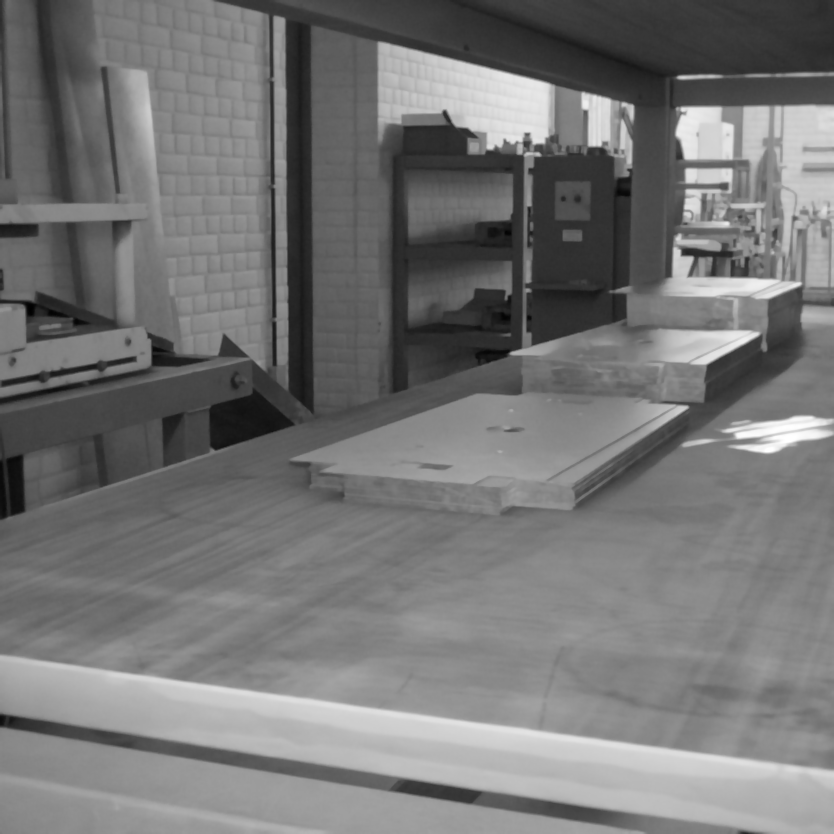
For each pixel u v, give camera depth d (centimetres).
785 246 1618.6
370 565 51.4
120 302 301.4
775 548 54.0
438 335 741.0
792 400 93.4
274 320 621.9
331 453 66.9
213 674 39.6
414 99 760.3
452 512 60.1
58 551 53.3
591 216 679.9
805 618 45.0
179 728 39.3
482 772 36.2
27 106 460.2
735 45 119.9
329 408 746.8
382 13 83.1
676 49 123.5
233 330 593.9
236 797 35.9
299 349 742.9
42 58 466.0
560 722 36.0
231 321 592.0
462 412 79.6
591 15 100.6
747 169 1290.2
